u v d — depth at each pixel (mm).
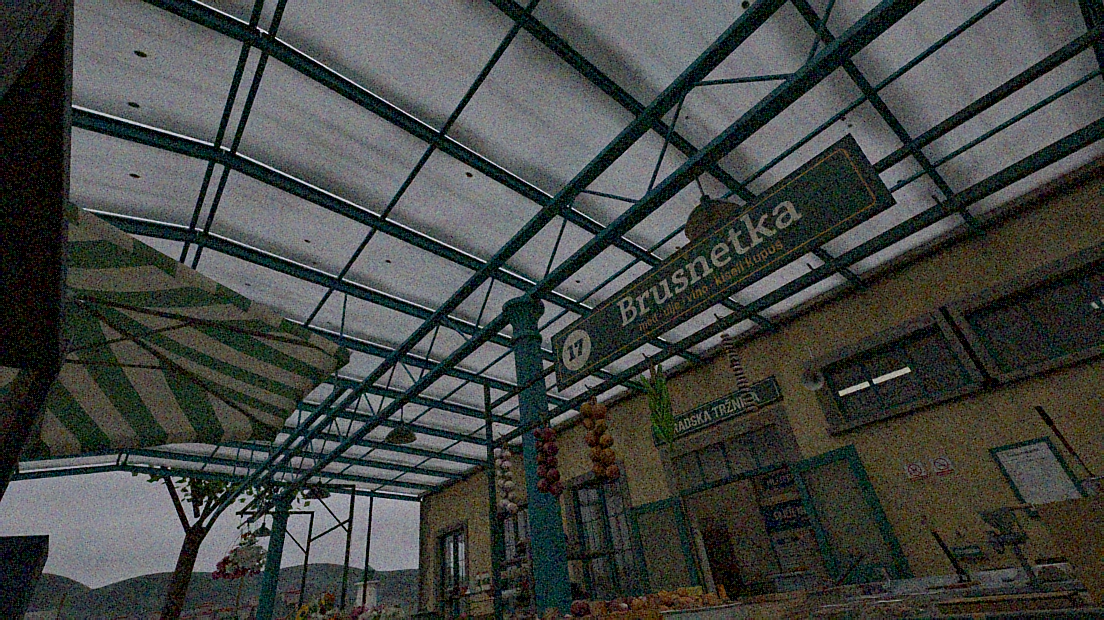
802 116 3741
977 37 3324
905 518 4711
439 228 4519
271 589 7627
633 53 3266
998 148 4111
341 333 4741
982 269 4740
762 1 2851
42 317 1018
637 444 7390
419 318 5727
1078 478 3957
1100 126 1196
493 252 4834
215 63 3146
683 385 7016
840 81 3522
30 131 673
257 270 4876
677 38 3202
